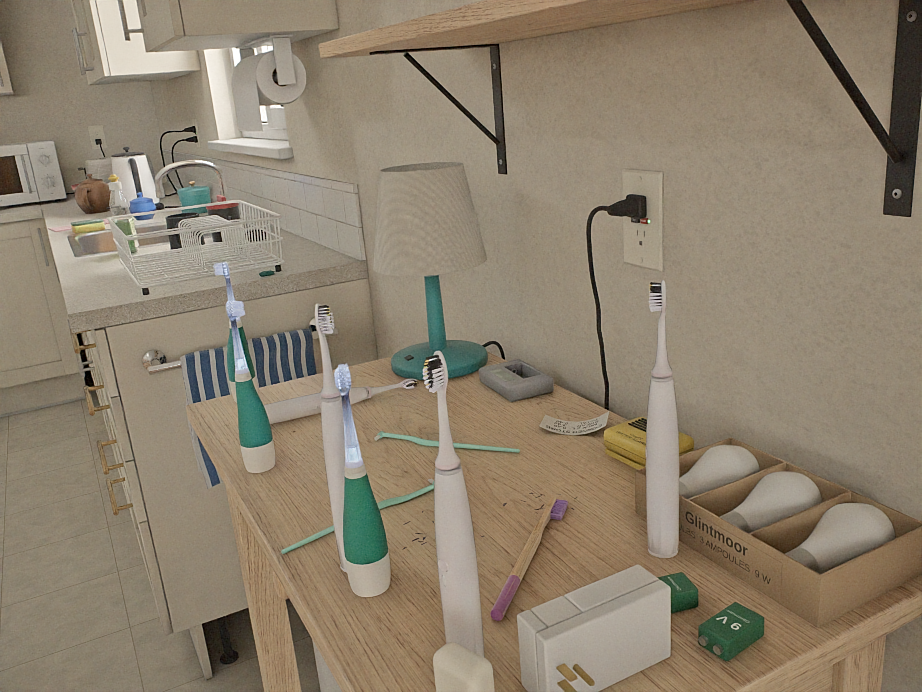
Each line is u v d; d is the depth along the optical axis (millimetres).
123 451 1670
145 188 2978
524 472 883
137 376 1647
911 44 625
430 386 518
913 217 657
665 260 934
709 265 873
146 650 2003
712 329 890
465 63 1246
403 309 1691
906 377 693
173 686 1870
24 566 2430
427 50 1106
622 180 964
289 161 2204
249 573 1195
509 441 962
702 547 704
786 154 754
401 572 719
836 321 744
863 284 711
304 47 1895
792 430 818
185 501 1755
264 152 2262
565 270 1122
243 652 1966
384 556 683
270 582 1215
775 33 736
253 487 902
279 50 1679
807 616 611
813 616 606
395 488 872
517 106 1142
